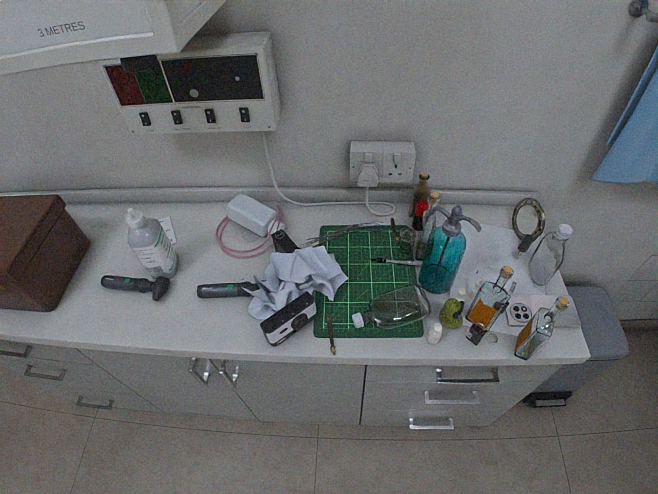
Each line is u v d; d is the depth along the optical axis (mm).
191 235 894
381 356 689
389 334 714
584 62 651
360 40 653
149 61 481
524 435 1260
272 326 663
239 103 669
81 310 757
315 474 1202
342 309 752
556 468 1179
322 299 768
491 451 1231
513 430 1274
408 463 1218
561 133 782
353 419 1150
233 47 590
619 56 633
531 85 700
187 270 825
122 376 940
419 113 768
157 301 772
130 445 1250
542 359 680
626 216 972
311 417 1149
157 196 960
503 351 688
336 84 724
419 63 682
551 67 667
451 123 782
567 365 1075
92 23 333
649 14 516
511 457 1214
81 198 971
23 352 868
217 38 623
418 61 679
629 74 658
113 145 848
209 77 628
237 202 858
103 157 877
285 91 739
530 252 842
